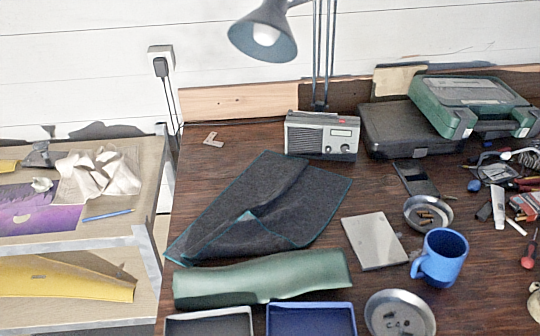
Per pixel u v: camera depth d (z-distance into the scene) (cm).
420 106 124.2
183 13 118.7
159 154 133.3
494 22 126.5
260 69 130.9
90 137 142.3
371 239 97.8
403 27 125.5
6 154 136.6
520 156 115.6
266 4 75.8
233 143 129.3
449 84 126.5
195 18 119.8
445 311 84.4
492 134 124.6
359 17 122.8
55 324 130.6
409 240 98.2
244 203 109.0
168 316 82.7
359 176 115.6
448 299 86.3
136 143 138.2
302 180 114.7
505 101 121.3
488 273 90.6
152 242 111.7
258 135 131.9
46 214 115.2
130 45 123.5
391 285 89.4
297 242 98.5
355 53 129.7
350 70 133.2
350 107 139.3
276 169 118.6
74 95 132.3
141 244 110.0
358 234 99.0
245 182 115.0
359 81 133.5
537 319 81.8
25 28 118.4
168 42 123.7
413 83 127.2
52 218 113.9
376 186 112.4
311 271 87.0
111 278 139.6
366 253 94.8
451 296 86.8
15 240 108.6
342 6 120.5
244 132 133.4
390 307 84.0
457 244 87.9
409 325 80.9
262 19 71.1
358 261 94.2
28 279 136.4
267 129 134.1
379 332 80.1
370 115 126.8
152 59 122.0
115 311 133.1
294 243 95.4
